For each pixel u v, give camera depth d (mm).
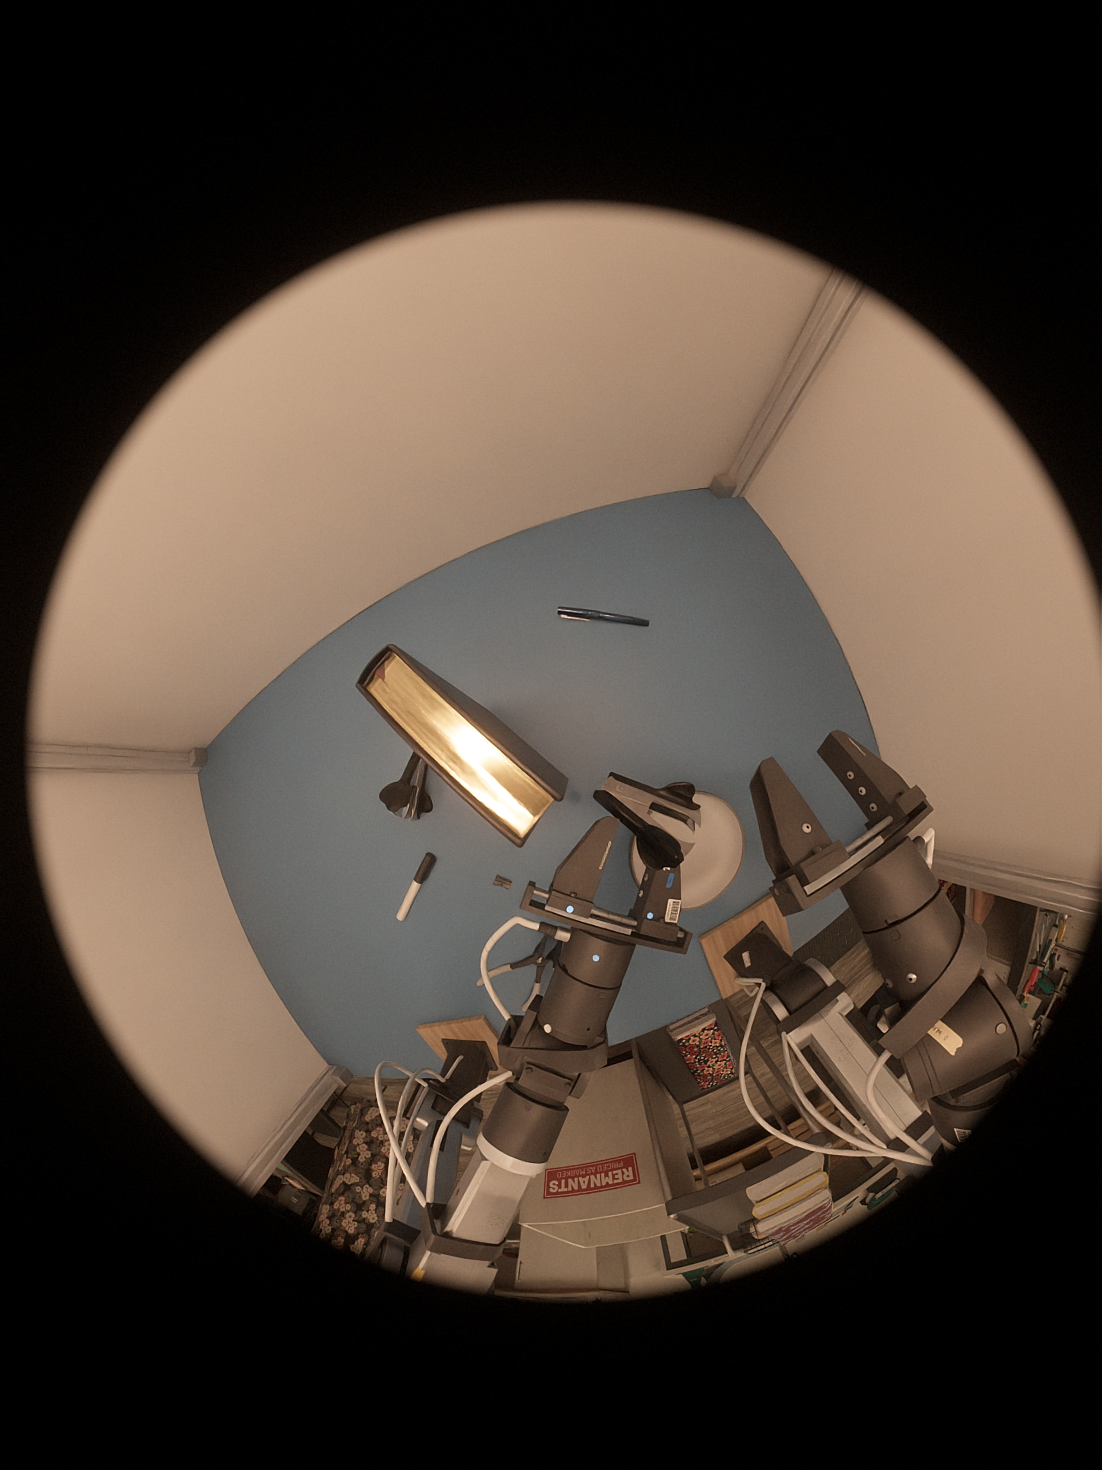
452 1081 260
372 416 143
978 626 152
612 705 396
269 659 351
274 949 362
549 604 405
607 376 183
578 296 85
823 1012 194
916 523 171
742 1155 774
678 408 240
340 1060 345
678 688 399
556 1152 551
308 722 392
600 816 387
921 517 160
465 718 158
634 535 415
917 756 313
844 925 1076
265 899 370
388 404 140
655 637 403
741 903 380
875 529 234
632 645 402
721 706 398
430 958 371
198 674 252
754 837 387
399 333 79
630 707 396
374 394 123
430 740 162
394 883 378
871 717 395
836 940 1070
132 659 133
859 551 279
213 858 363
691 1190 370
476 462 257
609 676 399
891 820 125
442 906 377
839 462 216
